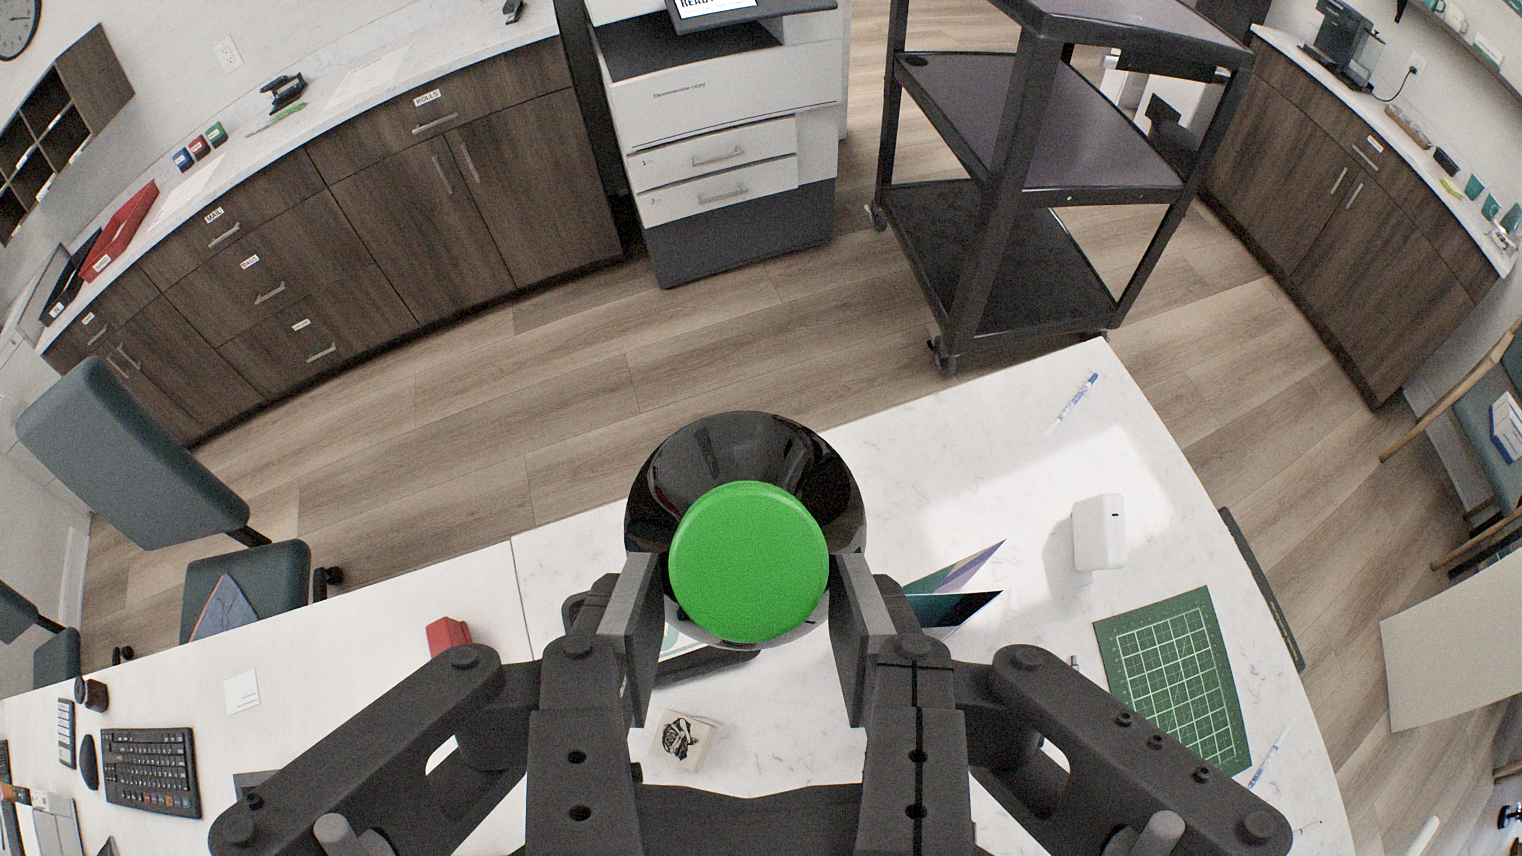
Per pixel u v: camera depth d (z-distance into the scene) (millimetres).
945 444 697
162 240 960
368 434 1618
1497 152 728
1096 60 2800
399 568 1393
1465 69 707
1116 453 680
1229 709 501
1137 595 587
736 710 554
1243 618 556
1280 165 1558
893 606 116
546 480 1518
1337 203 1367
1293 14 1391
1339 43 1154
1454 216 879
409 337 1798
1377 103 1158
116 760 415
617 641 97
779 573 104
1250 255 1920
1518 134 586
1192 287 1815
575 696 78
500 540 1434
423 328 1796
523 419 1619
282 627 587
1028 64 794
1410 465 1387
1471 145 844
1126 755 63
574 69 1636
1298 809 419
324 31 1122
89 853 296
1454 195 875
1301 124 1378
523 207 1519
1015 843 466
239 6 880
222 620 829
